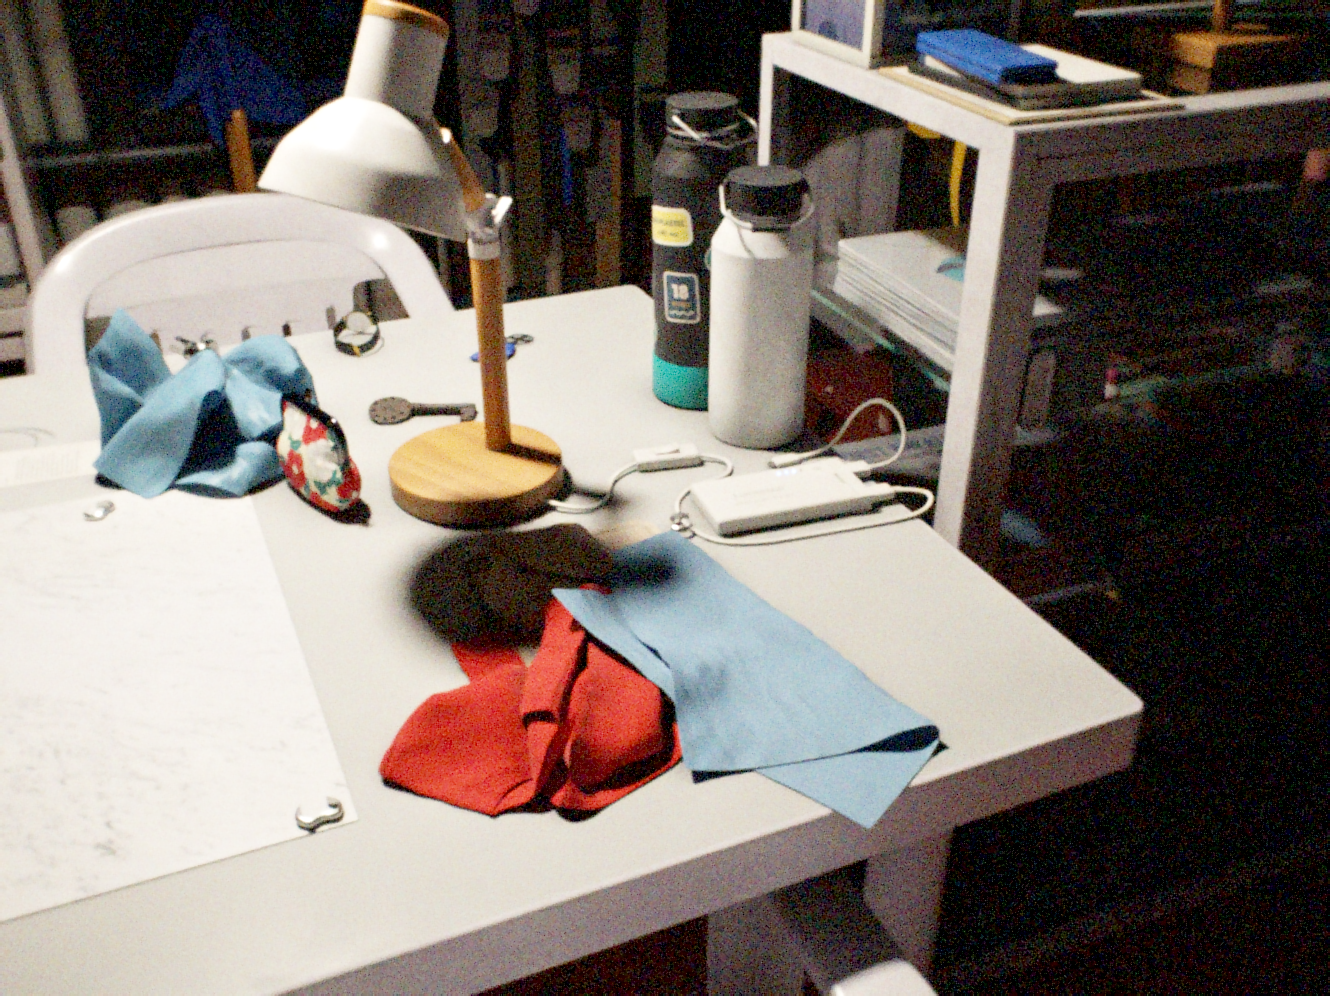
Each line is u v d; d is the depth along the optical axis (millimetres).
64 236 2455
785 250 1098
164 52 4089
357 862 736
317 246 1728
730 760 808
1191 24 1219
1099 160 993
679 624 930
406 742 803
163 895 714
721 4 2709
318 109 2449
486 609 960
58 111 2340
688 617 938
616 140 2489
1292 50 1164
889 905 992
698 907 761
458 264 2781
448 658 907
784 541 1045
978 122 991
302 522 1072
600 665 843
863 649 917
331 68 4391
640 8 2387
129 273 1641
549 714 802
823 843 782
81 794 784
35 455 1173
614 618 920
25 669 893
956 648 918
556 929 719
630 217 2868
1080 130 972
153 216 1652
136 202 2469
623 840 752
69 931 692
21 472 1145
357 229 1735
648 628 921
